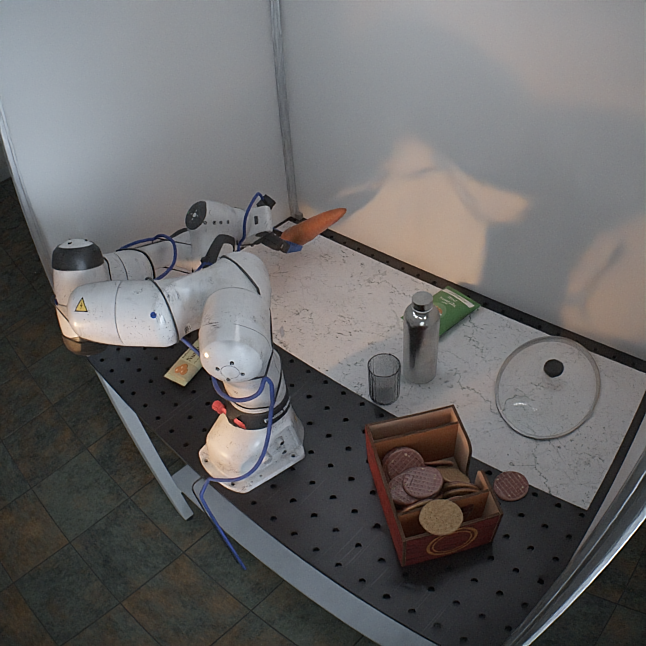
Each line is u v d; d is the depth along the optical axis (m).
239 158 1.500
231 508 1.494
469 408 1.086
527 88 1.087
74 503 1.635
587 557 0.335
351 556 0.799
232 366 0.755
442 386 1.143
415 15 1.178
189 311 0.862
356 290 1.430
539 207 1.186
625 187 1.034
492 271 1.346
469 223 1.330
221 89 1.377
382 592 0.735
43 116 0.996
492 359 1.204
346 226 1.622
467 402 1.100
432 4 1.139
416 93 1.268
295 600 1.404
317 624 1.326
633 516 0.282
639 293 1.103
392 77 1.291
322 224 1.418
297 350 1.246
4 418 1.937
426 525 0.738
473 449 0.994
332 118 1.473
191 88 1.299
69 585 1.314
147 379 1.150
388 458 0.882
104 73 1.090
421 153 1.334
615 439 0.975
